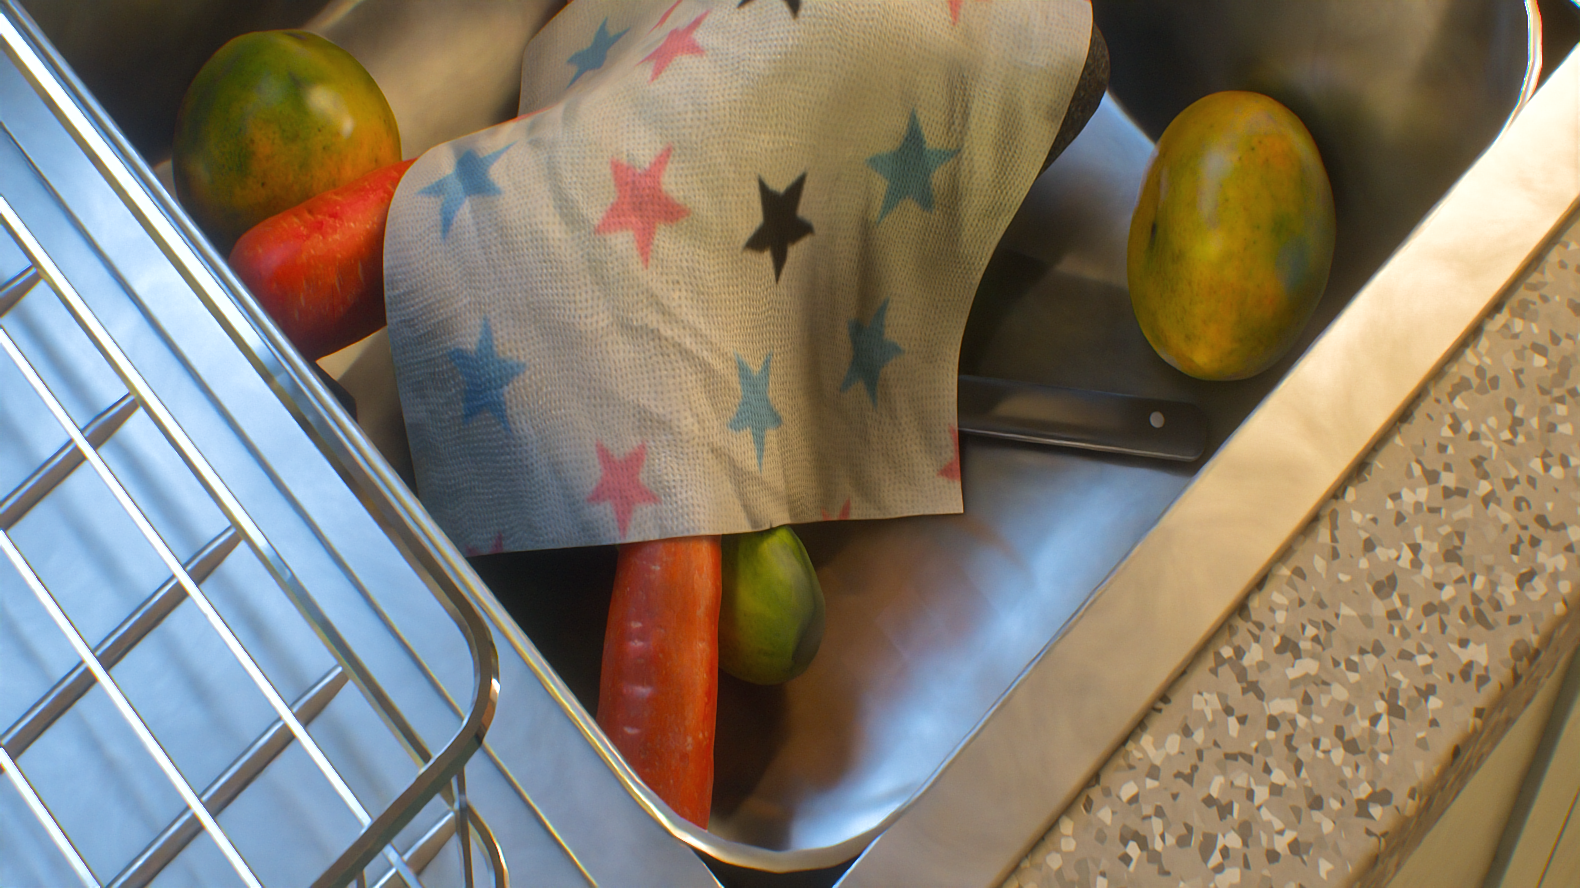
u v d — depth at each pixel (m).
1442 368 0.847
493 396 0.939
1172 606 0.802
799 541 0.967
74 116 0.732
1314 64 1.010
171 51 1.046
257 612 0.794
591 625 0.991
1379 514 0.824
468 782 0.774
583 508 0.932
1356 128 1.008
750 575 0.950
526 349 0.931
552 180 0.935
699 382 0.935
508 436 0.940
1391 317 0.849
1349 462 0.826
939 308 1.018
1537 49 0.897
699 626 0.928
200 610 0.770
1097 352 1.050
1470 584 0.815
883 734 0.977
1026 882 0.767
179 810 0.767
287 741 0.777
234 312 0.708
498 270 0.932
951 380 1.027
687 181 0.935
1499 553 0.820
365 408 1.025
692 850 0.765
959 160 0.981
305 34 1.021
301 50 0.997
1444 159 0.972
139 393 0.796
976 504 1.019
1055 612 1.002
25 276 0.837
